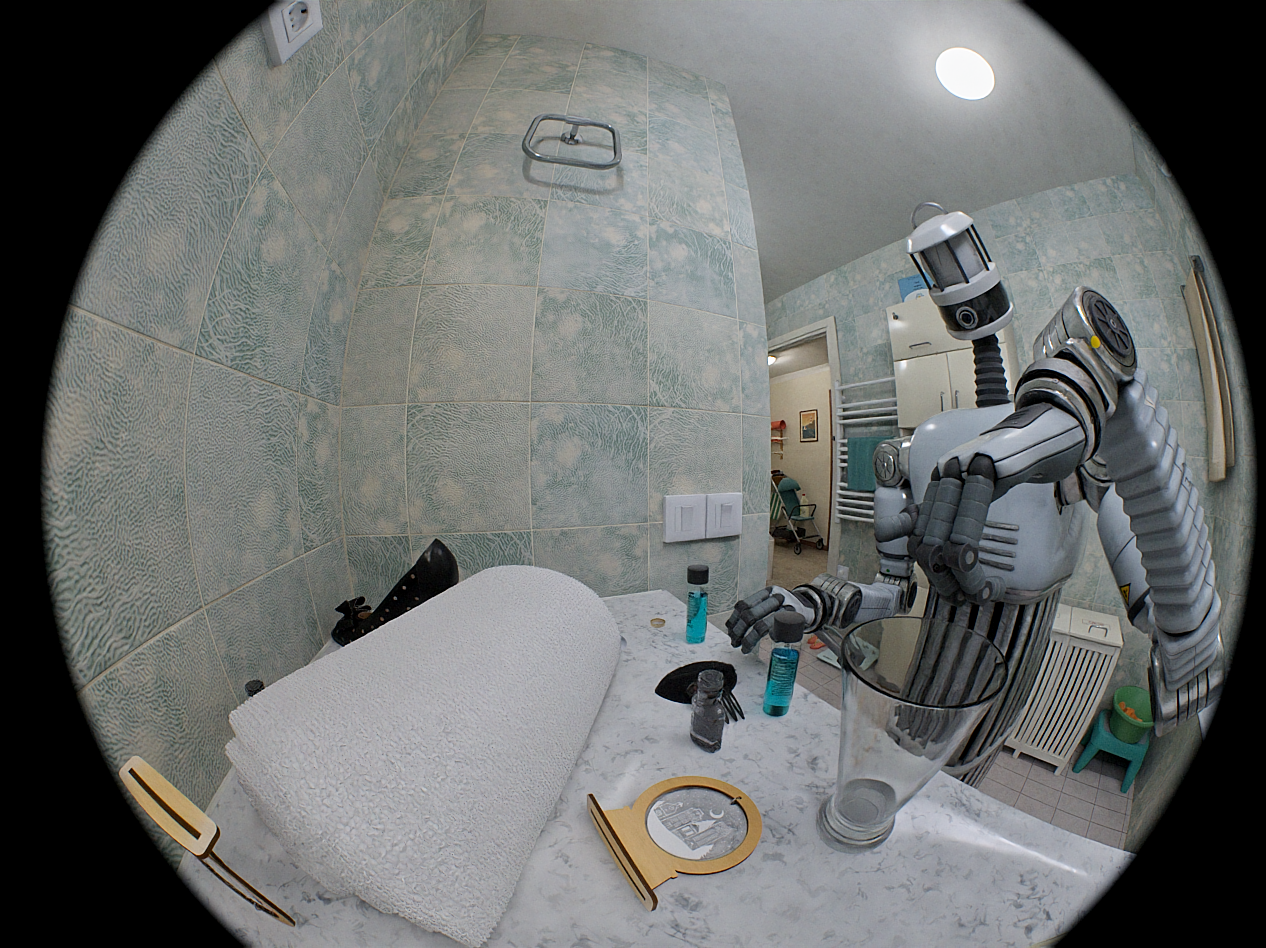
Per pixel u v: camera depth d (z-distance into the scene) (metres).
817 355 3.719
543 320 0.526
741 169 0.663
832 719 0.252
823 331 2.019
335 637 0.311
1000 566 0.302
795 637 0.261
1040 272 0.649
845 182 1.029
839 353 1.926
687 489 0.646
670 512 0.623
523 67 0.410
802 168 1.012
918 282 1.152
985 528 0.333
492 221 0.469
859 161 0.869
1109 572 0.484
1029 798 0.338
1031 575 0.259
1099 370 0.067
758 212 1.395
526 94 0.435
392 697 0.127
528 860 0.122
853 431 1.890
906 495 0.551
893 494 0.571
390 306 0.421
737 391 0.677
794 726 0.253
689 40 0.450
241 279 0.126
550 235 0.513
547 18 0.326
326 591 0.341
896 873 0.080
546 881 0.108
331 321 0.332
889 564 0.601
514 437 0.524
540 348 0.528
